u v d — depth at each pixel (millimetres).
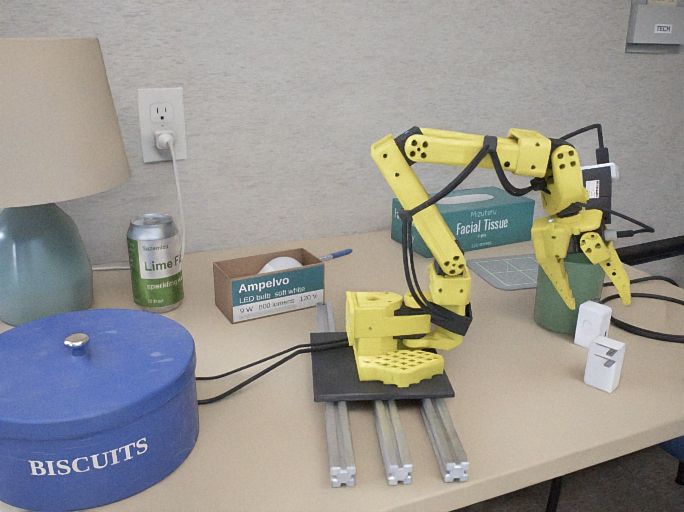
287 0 1008
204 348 748
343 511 498
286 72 1045
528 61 1217
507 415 625
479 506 1415
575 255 829
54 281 779
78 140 704
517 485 554
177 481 528
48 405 475
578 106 1298
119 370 524
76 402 480
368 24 1072
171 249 812
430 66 1141
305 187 1124
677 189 1491
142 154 995
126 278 950
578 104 1296
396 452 542
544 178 611
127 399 486
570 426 607
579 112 1304
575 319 781
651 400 650
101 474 487
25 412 466
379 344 643
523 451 571
